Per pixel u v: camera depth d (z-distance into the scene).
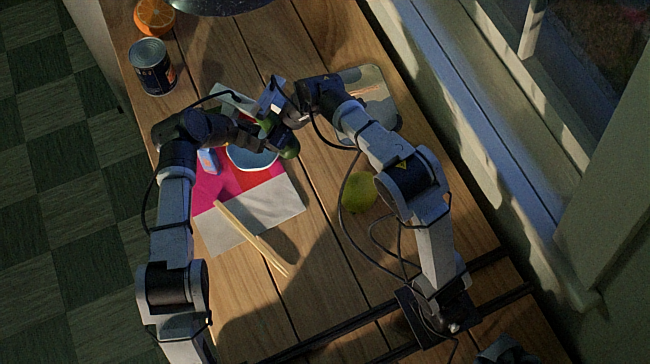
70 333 2.185
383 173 1.083
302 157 1.585
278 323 1.376
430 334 1.343
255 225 1.488
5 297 2.240
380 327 1.381
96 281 2.283
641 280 1.033
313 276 1.432
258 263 1.444
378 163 1.101
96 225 2.394
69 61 2.776
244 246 1.463
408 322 1.364
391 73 1.720
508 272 1.448
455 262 1.227
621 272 1.083
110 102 2.675
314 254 1.459
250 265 1.441
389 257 1.460
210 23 1.791
